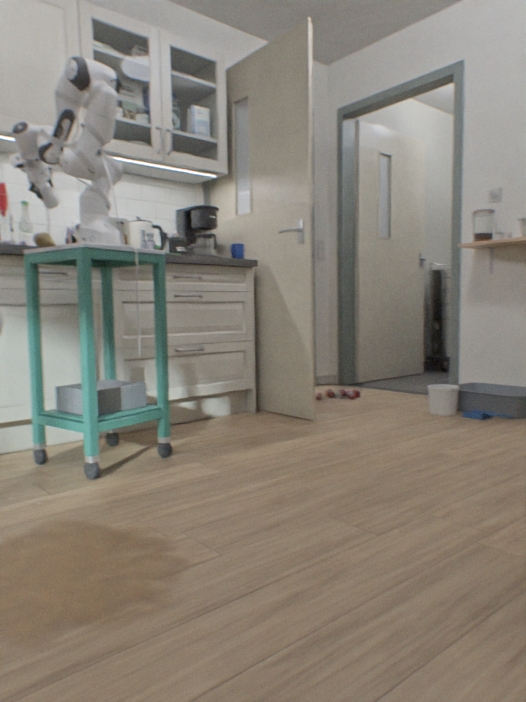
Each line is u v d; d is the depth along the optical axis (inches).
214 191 143.08
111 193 128.17
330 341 177.99
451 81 145.31
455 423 115.07
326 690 35.42
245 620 43.38
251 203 131.04
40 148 90.44
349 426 113.62
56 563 53.80
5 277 92.91
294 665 37.89
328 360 179.01
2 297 92.47
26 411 95.84
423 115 206.21
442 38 142.49
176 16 137.10
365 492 72.83
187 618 43.81
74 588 48.88
